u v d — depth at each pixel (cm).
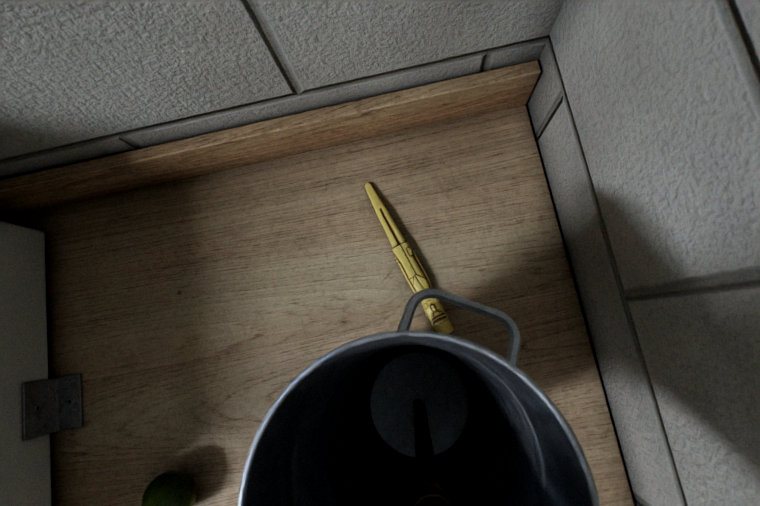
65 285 54.8
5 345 46.8
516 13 39.3
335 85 45.0
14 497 44.6
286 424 23.2
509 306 49.1
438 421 46.5
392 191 52.9
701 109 24.8
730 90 22.5
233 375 50.7
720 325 26.8
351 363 27.8
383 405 47.3
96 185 53.0
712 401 29.0
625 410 42.9
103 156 50.2
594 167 39.3
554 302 48.8
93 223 56.0
